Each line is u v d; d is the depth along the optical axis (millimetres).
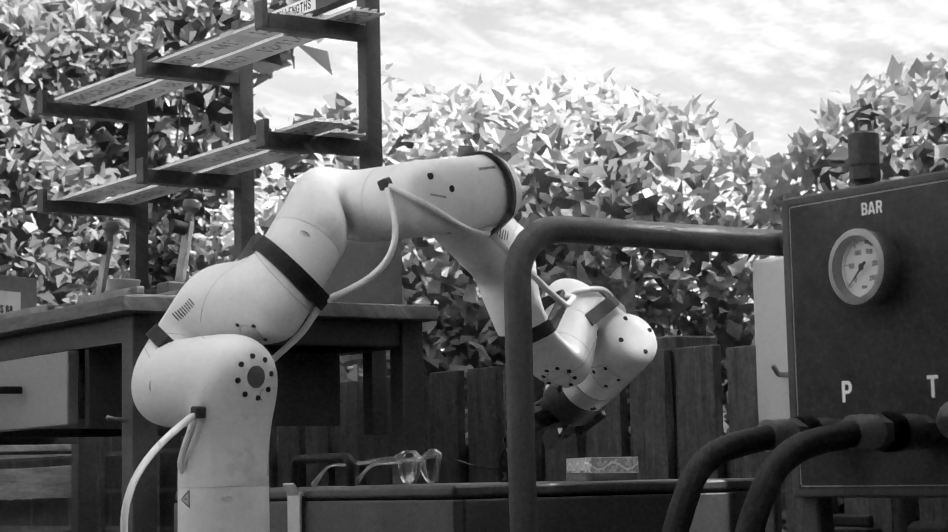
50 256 8973
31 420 3265
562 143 7795
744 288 7151
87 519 4278
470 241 2408
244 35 3574
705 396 3116
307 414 3366
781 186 7393
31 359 3277
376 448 3887
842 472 1826
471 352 7196
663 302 7144
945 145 7009
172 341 2200
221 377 2104
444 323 7115
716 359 3109
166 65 3795
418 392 3281
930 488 1742
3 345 3427
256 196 9387
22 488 4836
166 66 3794
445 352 7301
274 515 2639
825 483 1842
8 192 9652
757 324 2430
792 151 7507
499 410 3575
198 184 3806
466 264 2442
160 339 2202
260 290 2175
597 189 7377
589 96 7310
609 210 7075
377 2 3526
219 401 2104
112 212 4200
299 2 3704
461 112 7280
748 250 2453
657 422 3209
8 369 3352
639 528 2449
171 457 4598
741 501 2544
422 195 2247
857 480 1810
